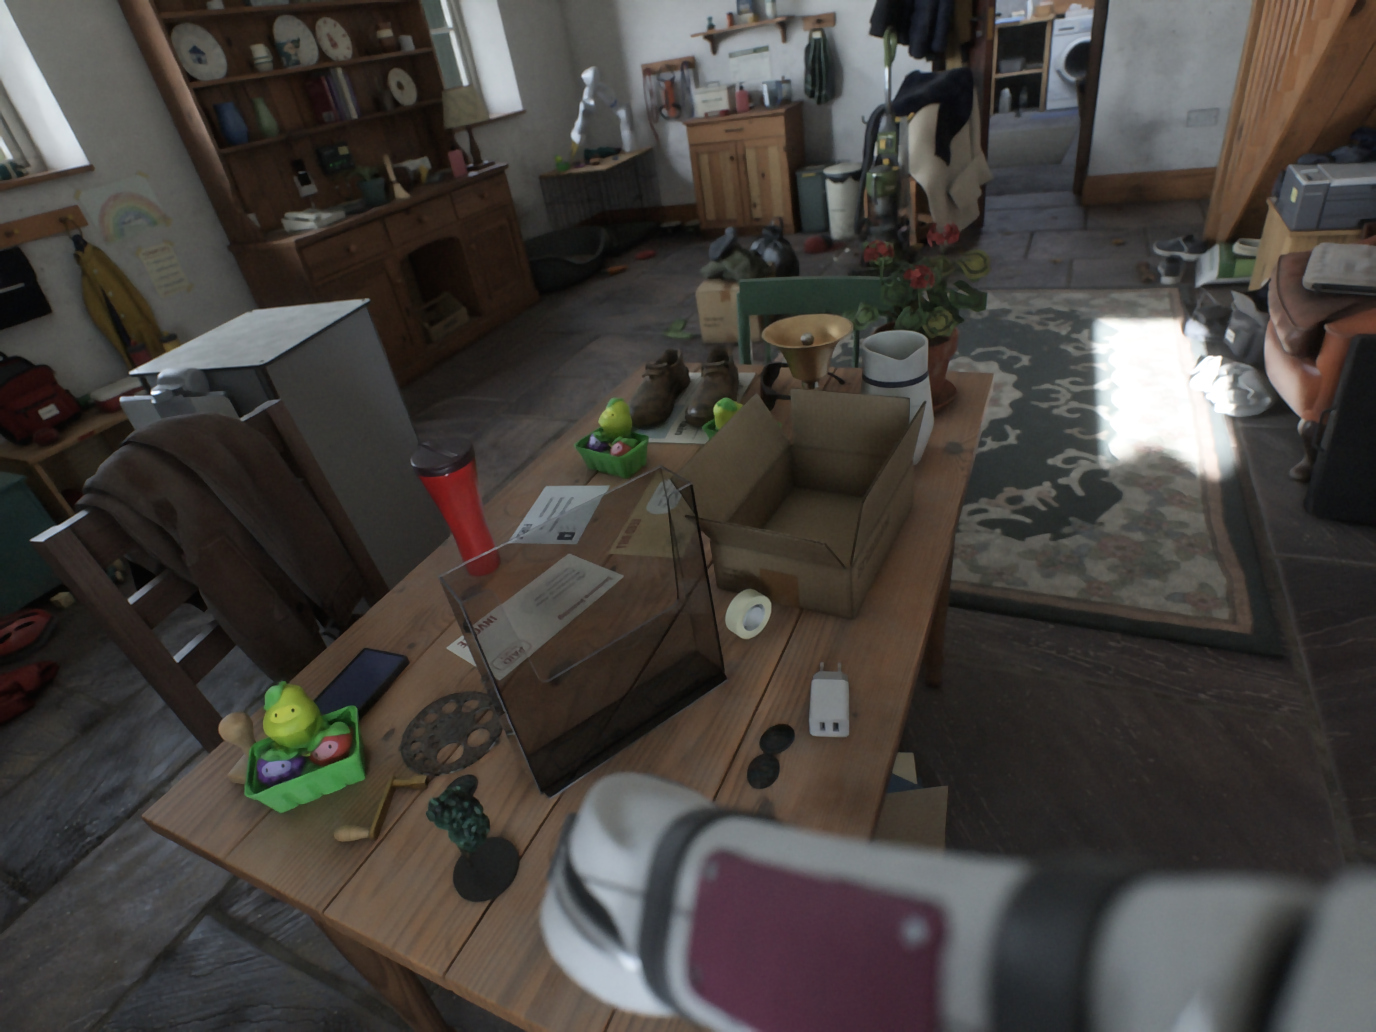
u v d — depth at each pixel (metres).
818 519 1.032
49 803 1.826
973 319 3.441
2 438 2.805
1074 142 6.433
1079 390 2.721
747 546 0.868
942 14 4.158
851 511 1.035
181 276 3.319
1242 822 1.323
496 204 4.425
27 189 2.789
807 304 1.575
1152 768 1.441
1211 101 4.225
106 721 2.056
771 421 1.056
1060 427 2.528
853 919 0.131
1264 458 2.217
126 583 2.680
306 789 0.746
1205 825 1.330
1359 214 2.521
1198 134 4.330
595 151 5.640
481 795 0.736
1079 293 3.502
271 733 0.736
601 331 4.177
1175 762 1.443
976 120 4.192
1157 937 0.088
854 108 5.032
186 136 3.211
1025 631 1.796
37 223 2.813
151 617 1.043
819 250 4.787
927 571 0.911
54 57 2.815
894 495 0.930
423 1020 1.083
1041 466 2.351
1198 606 1.753
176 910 1.519
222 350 1.843
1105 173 4.629
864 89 4.943
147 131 3.132
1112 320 3.188
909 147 4.067
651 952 0.184
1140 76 4.298
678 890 0.186
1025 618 1.832
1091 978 0.092
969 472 1.093
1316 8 2.301
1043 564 1.967
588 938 0.213
